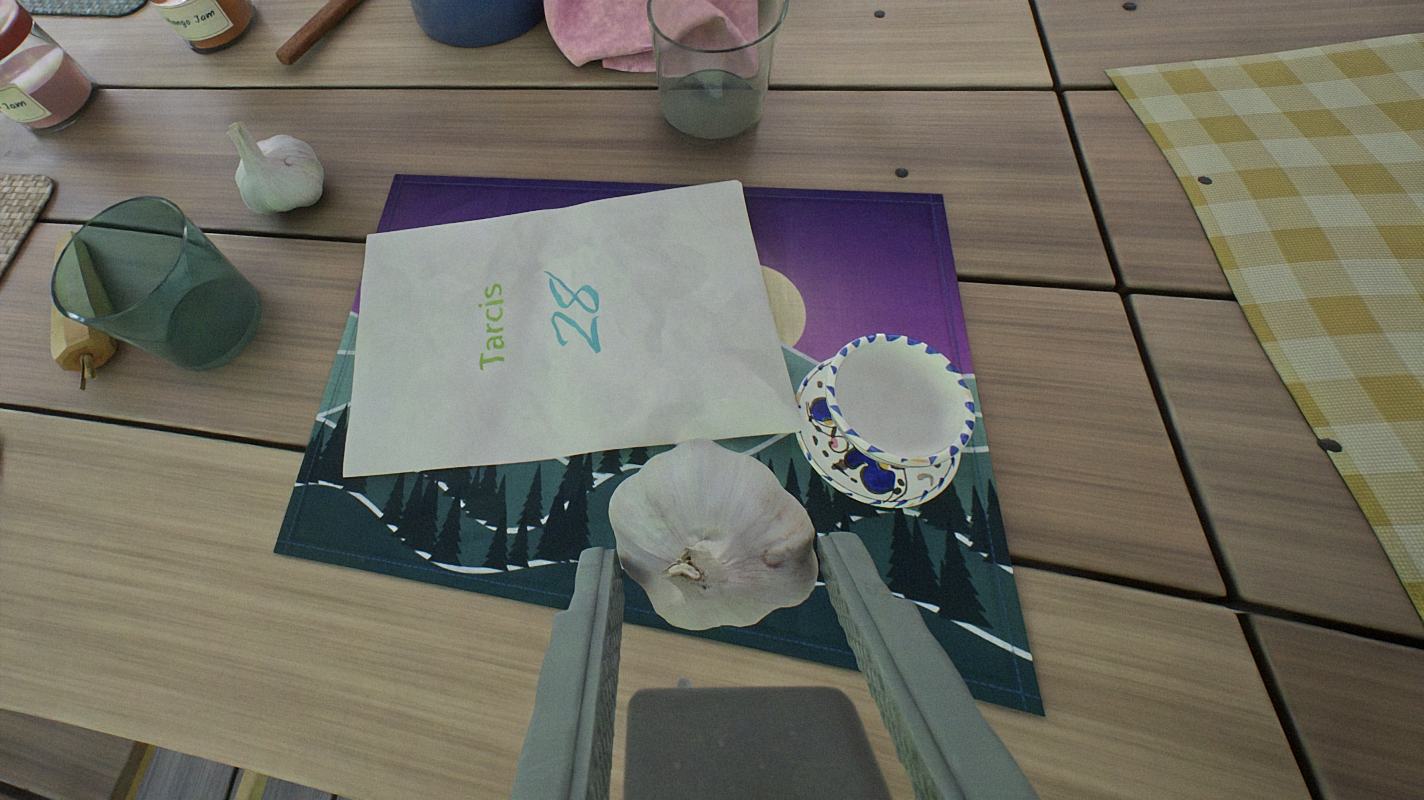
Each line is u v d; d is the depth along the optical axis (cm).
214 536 36.7
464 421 36.6
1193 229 35.8
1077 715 27.0
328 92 53.8
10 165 56.3
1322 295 33.2
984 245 37.3
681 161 44.0
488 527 34.2
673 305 37.3
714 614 19.8
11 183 54.5
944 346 34.7
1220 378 32.1
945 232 38.0
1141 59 41.7
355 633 32.9
